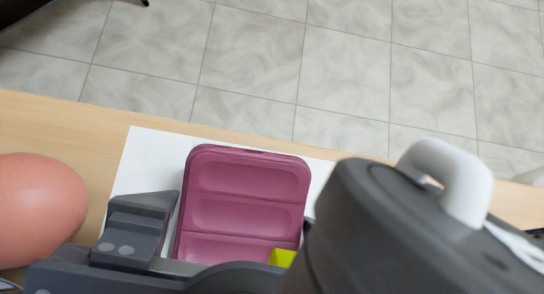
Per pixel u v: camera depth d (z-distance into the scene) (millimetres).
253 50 1157
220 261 217
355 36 1243
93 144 237
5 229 164
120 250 146
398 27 1287
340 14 1261
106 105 1020
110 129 242
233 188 216
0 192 164
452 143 1175
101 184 230
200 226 217
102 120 243
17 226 166
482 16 1375
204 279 138
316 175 257
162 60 1092
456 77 1262
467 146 1182
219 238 218
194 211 216
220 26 1164
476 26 1354
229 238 219
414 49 1269
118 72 1056
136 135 243
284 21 1212
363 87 1185
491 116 1236
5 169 171
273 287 134
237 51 1146
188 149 247
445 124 1194
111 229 157
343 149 1103
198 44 1130
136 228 159
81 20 1088
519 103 1275
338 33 1235
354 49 1225
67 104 242
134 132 244
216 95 1087
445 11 1350
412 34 1288
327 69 1183
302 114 1117
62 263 135
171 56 1101
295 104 1123
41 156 189
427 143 64
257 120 1085
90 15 1098
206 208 218
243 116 1081
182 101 1062
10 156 180
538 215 278
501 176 1169
